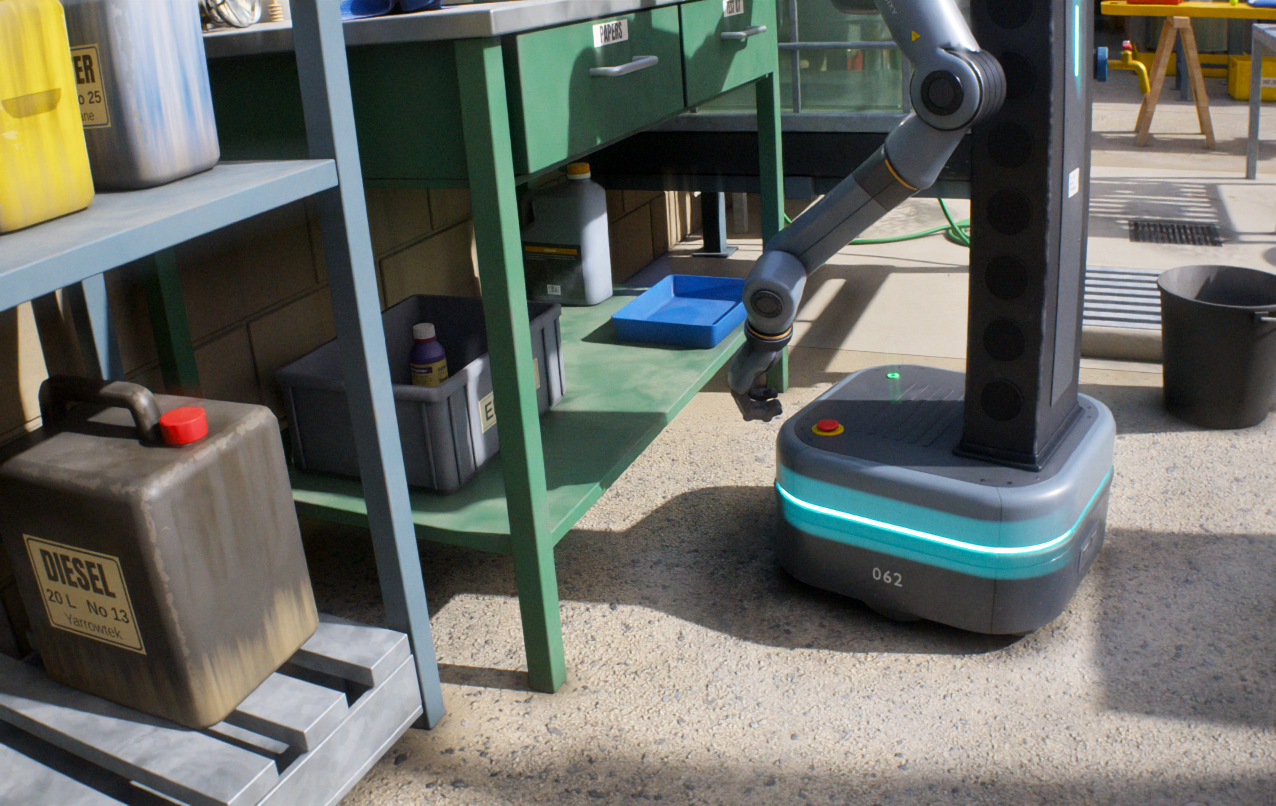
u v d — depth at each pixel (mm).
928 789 1226
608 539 1873
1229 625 1437
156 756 1146
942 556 1452
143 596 1132
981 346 1445
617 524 1921
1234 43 6558
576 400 1884
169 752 1153
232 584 1211
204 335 1786
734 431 2250
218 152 1186
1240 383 1976
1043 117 1300
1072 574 1476
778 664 1497
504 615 1673
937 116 1212
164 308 1564
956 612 1464
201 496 1160
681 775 1299
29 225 968
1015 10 1281
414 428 1553
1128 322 2448
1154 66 4997
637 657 1543
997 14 1297
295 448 1667
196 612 1155
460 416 1574
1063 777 1210
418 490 1599
